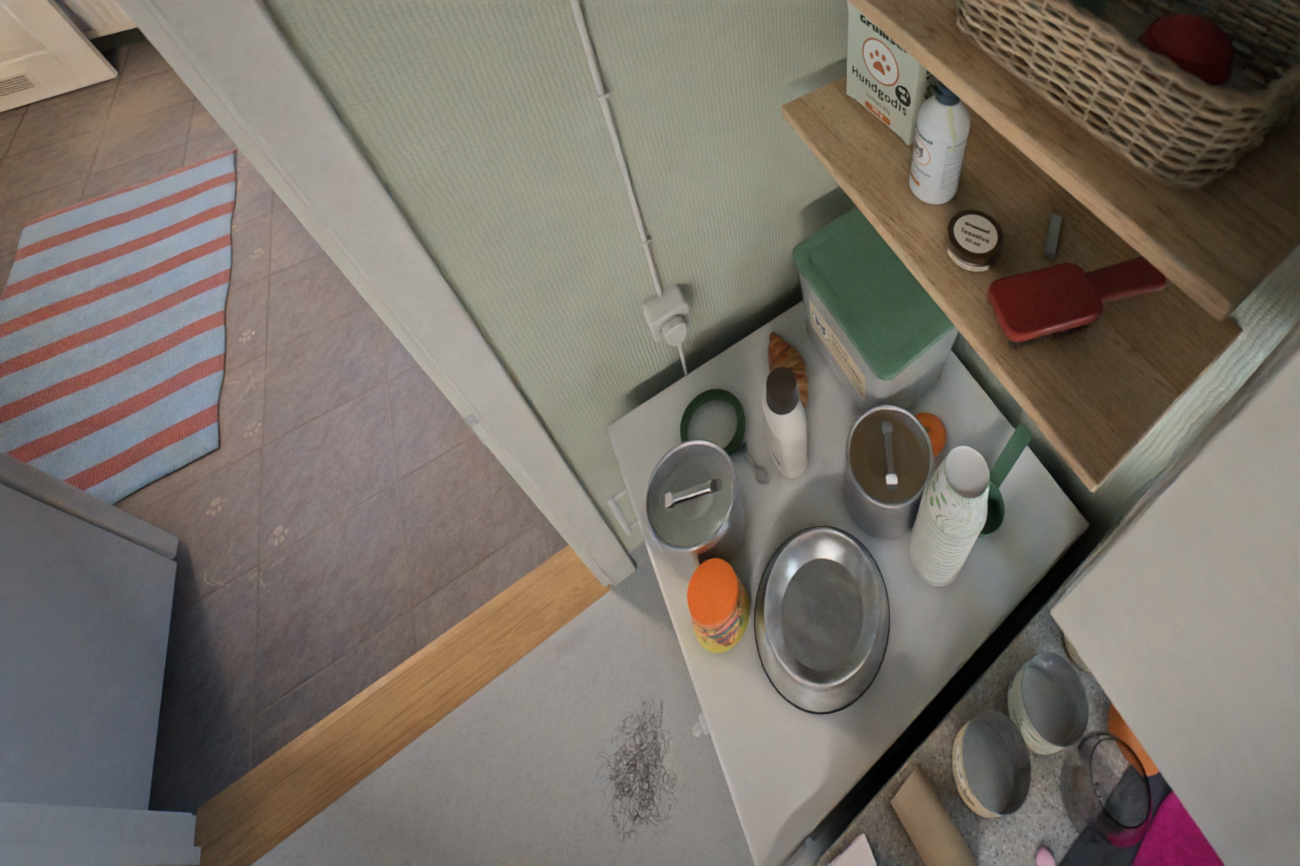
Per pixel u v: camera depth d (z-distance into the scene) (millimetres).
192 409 1841
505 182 766
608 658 1447
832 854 700
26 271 2178
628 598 1529
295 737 1350
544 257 867
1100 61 430
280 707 1384
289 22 550
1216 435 259
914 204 770
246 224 2341
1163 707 362
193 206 2393
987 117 500
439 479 1717
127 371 1927
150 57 3072
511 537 1620
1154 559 322
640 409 1098
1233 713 310
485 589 1540
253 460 1750
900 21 575
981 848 704
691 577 828
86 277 2166
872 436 930
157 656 1400
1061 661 757
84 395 1873
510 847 1239
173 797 1285
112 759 1222
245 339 2010
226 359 1961
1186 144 401
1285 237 401
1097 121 455
